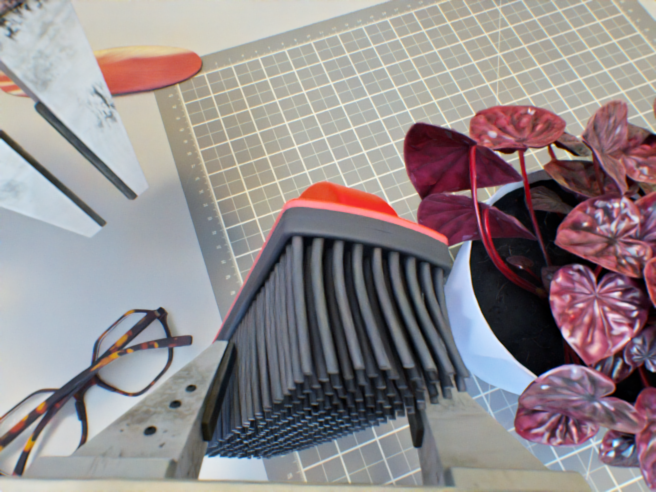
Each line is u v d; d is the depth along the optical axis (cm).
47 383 29.2
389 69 38.2
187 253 32.5
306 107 36.8
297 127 36.1
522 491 6.6
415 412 11.3
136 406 10.7
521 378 19.8
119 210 33.8
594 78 37.5
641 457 15.7
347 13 40.6
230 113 36.7
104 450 9.3
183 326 30.5
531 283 20.8
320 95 37.3
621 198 15.8
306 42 39.4
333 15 40.9
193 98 37.3
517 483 8.6
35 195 10.9
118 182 12.0
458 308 22.5
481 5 40.7
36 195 10.9
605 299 15.4
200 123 36.3
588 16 40.1
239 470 27.2
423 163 16.8
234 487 6.4
